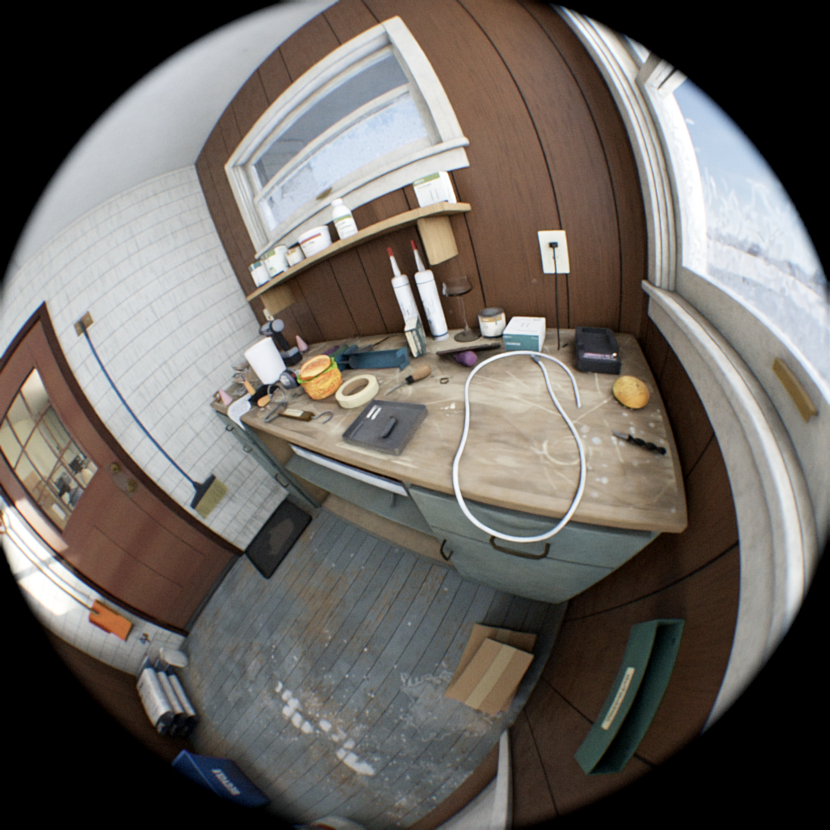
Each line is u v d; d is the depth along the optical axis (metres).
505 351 0.596
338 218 0.562
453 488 0.354
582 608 0.512
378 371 0.708
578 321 0.583
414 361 0.690
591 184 0.315
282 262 0.778
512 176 0.398
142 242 0.555
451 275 0.683
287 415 0.654
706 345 0.159
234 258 1.038
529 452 0.354
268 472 1.446
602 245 0.410
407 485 0.468
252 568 1.225
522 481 0.322
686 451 0.235
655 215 0.218
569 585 0.452
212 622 0.888
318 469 1.067
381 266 0.761
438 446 0.422
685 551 0.165
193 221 0.777
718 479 0.137
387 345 0.845
